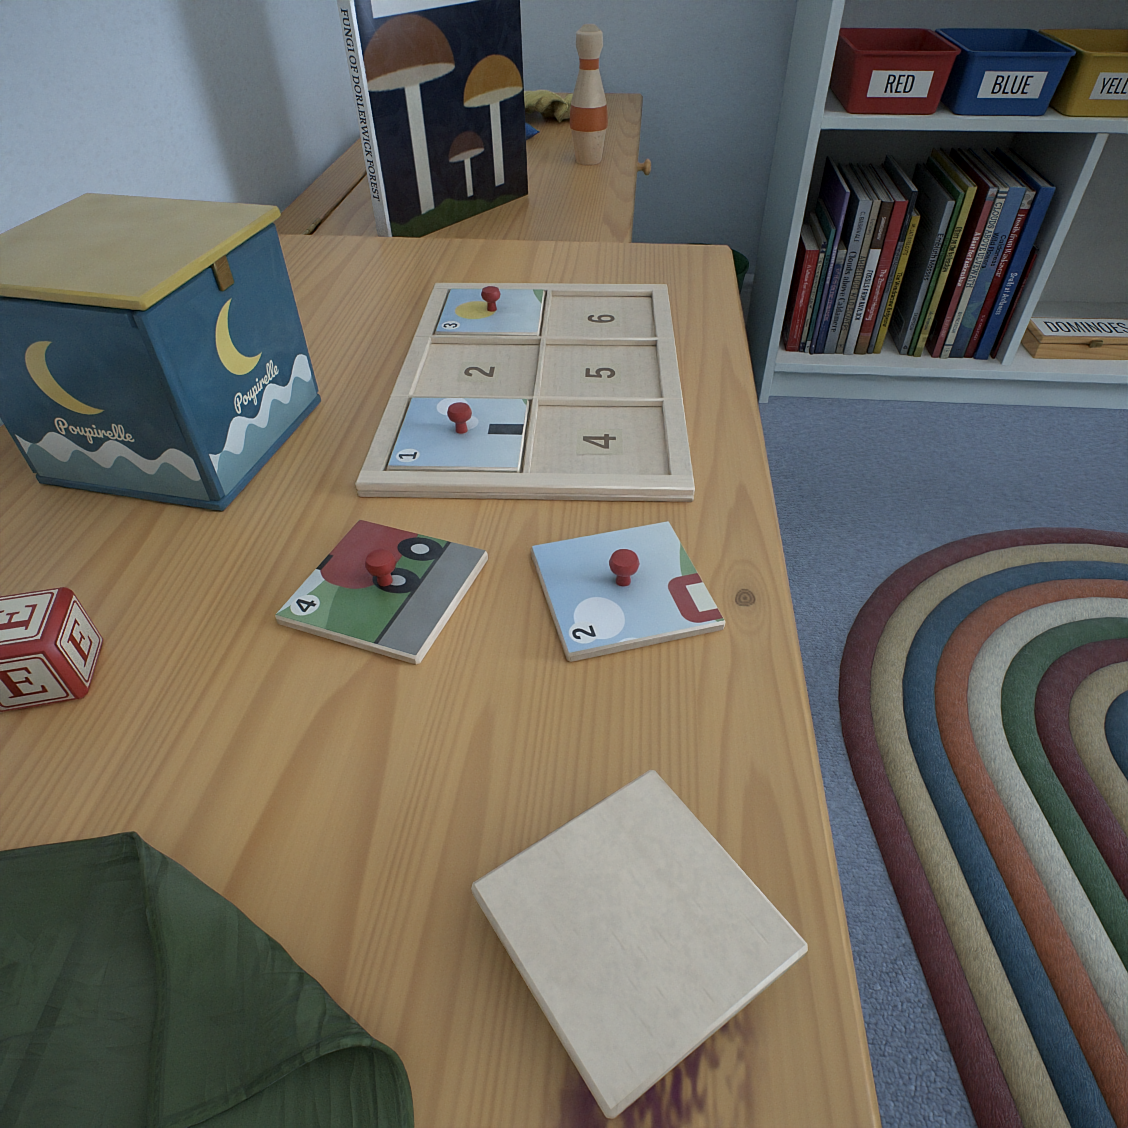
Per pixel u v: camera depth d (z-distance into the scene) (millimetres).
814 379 1513
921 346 1462
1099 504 1283
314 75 1073
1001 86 1160
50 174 606
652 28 1403
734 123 1495
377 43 739
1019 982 739
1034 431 1444
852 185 1363
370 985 266
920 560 1177
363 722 346
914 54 1137
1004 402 1510
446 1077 246
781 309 1392
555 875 267
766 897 262
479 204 929
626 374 564
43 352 403
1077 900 796
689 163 1551
